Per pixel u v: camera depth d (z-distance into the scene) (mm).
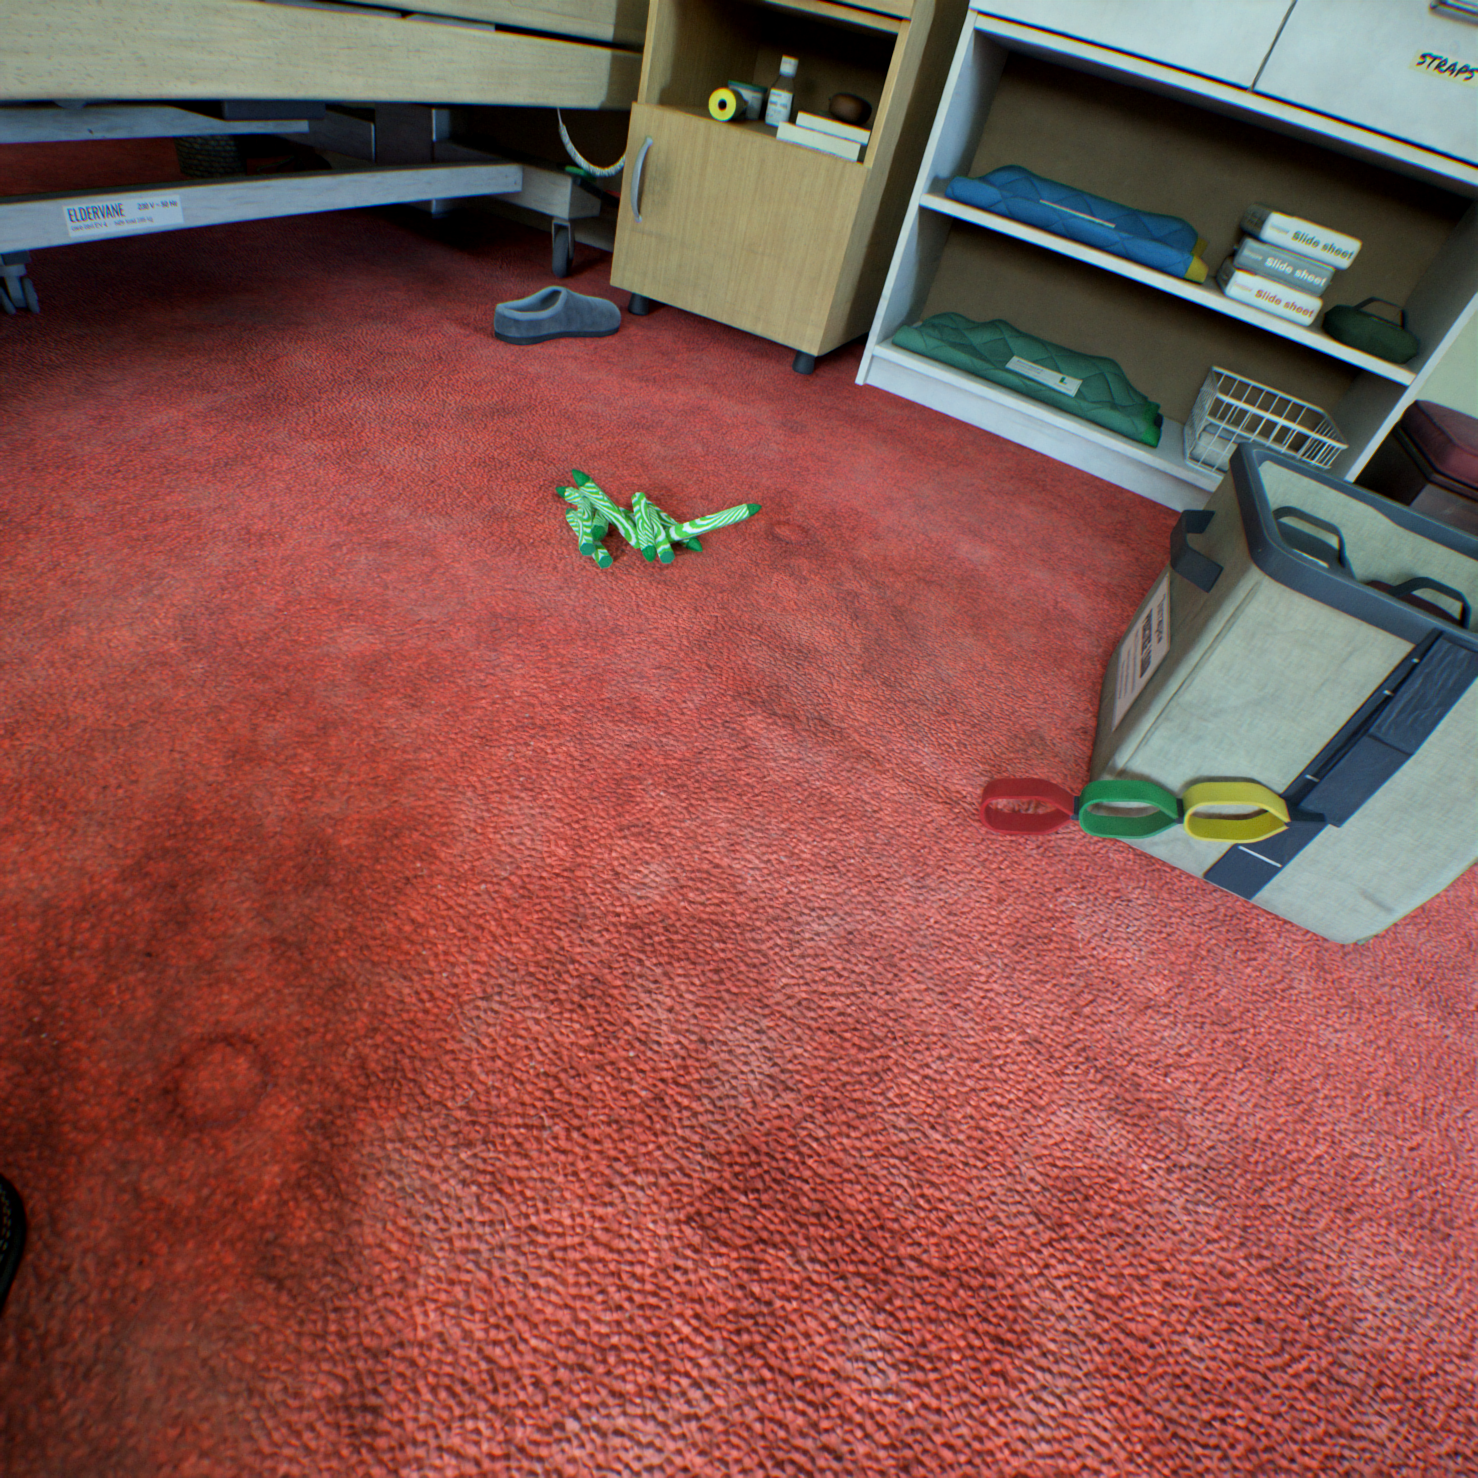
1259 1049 606
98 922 493
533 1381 375
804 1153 486
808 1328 416
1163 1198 505
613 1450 361
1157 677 689
